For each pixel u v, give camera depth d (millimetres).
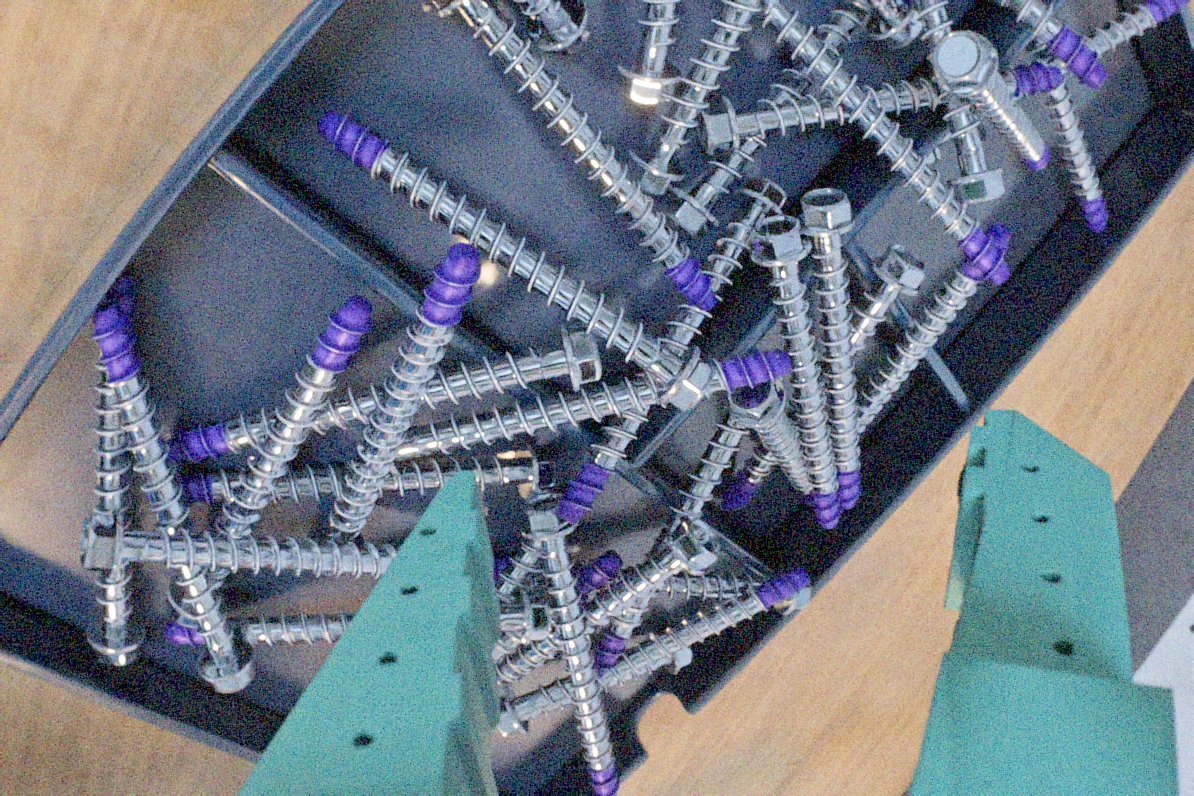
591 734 216
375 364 185
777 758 337
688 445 238
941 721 58
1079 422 317
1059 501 93
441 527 102
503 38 160
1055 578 83
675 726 300
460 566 95
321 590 205
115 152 155
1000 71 190
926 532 306
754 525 262
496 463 199
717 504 252
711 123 182
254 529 191
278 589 200
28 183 151
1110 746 54
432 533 103
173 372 168
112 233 143
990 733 56
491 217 188
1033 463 100
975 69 156
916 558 311
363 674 82
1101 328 297
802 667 314
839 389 211
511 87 176
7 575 171
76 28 142
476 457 205
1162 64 234
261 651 206
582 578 211
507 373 173
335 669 82
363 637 86
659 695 265
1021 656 73
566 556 202
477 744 83
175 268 160
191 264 161
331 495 187
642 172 186
